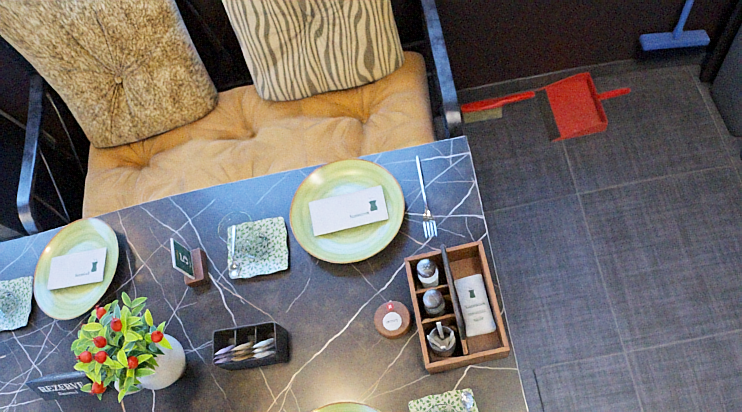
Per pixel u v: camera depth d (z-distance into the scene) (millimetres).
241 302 930
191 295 943
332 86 1339
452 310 883
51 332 947
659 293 1625
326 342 892
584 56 1788
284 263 935
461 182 970
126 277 967
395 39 1311
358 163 976
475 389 845
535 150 1826
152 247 983
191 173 1334
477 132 1870
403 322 871
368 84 1379
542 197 1766
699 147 1777
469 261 909
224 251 966
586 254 1687
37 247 1014
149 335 760
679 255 1659
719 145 1774
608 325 1607
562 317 1627
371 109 1409
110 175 1370
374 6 1215
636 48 1779
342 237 947
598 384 1553
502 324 814
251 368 889
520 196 1775
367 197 956
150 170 1383
